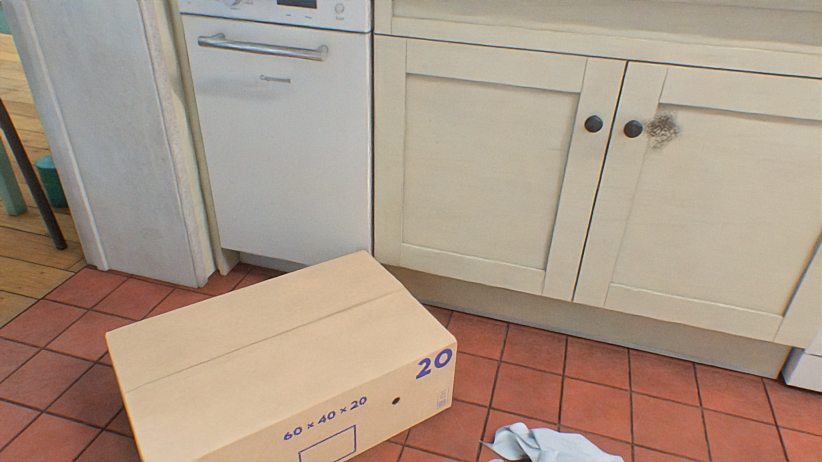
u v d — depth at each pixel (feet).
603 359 4.700
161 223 5.017
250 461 3.306
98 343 4.677
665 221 4.000
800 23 3.213
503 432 3.949
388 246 4.761
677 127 3.667
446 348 3.864
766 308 4.112
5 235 5.958
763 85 3.391
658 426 4.148
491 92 3.893
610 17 3.461
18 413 4.074
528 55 3.679
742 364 4.611
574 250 4.285
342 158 4.415
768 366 4.554
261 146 4.574
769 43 3.300
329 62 4.050
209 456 3.111
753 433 4.128
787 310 4.050
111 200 5.050
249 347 3.758
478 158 4.163
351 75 4.051
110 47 4.252
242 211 4.972
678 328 4.612
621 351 4.787
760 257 3.938
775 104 3.423
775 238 3.845
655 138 3.739
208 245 5.373
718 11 3.292
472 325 5.001
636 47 3.479
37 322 4.869
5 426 3.980
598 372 4.575
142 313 5.001
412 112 4.130
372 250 4.873
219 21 4.135
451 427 4.076
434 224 4.555
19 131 8.190
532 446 3.849
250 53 4.191
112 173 4.884
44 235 5.983
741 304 4.151
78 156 4.896
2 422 4.007
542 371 4.580
